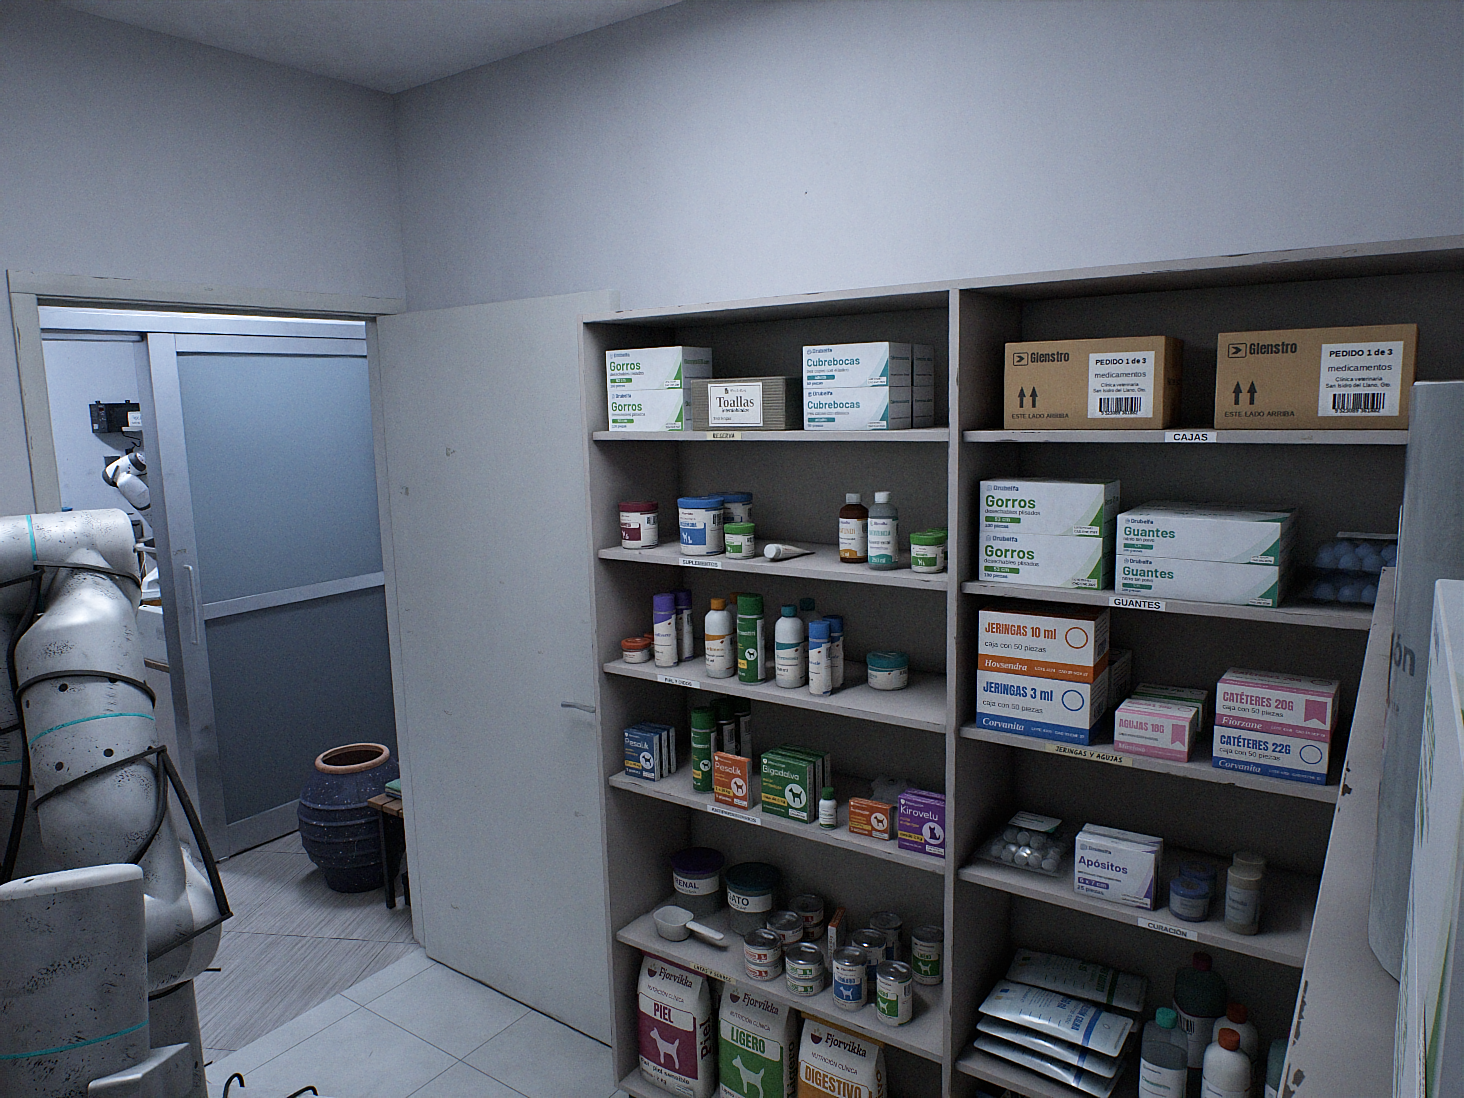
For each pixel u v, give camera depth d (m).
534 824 2.832
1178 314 1.790
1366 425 1.427
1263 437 1.461
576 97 2.539
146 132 2.384
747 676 2.104
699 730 2.218
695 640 2.510
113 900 0.724
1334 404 1.447
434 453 2.871
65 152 2.244
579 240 2.598
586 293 2.439
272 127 2.646
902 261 2.091
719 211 2.337
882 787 2.141
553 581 2.647
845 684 2.095
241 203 2.591
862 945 2.133
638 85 2.421
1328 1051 0.367
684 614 2.295
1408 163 1.571
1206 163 1.738
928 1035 1.989
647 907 2.510
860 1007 2.079
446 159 2.846
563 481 2.574
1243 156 1.704
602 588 2.292
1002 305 1.858
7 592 0.932
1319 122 1.633
